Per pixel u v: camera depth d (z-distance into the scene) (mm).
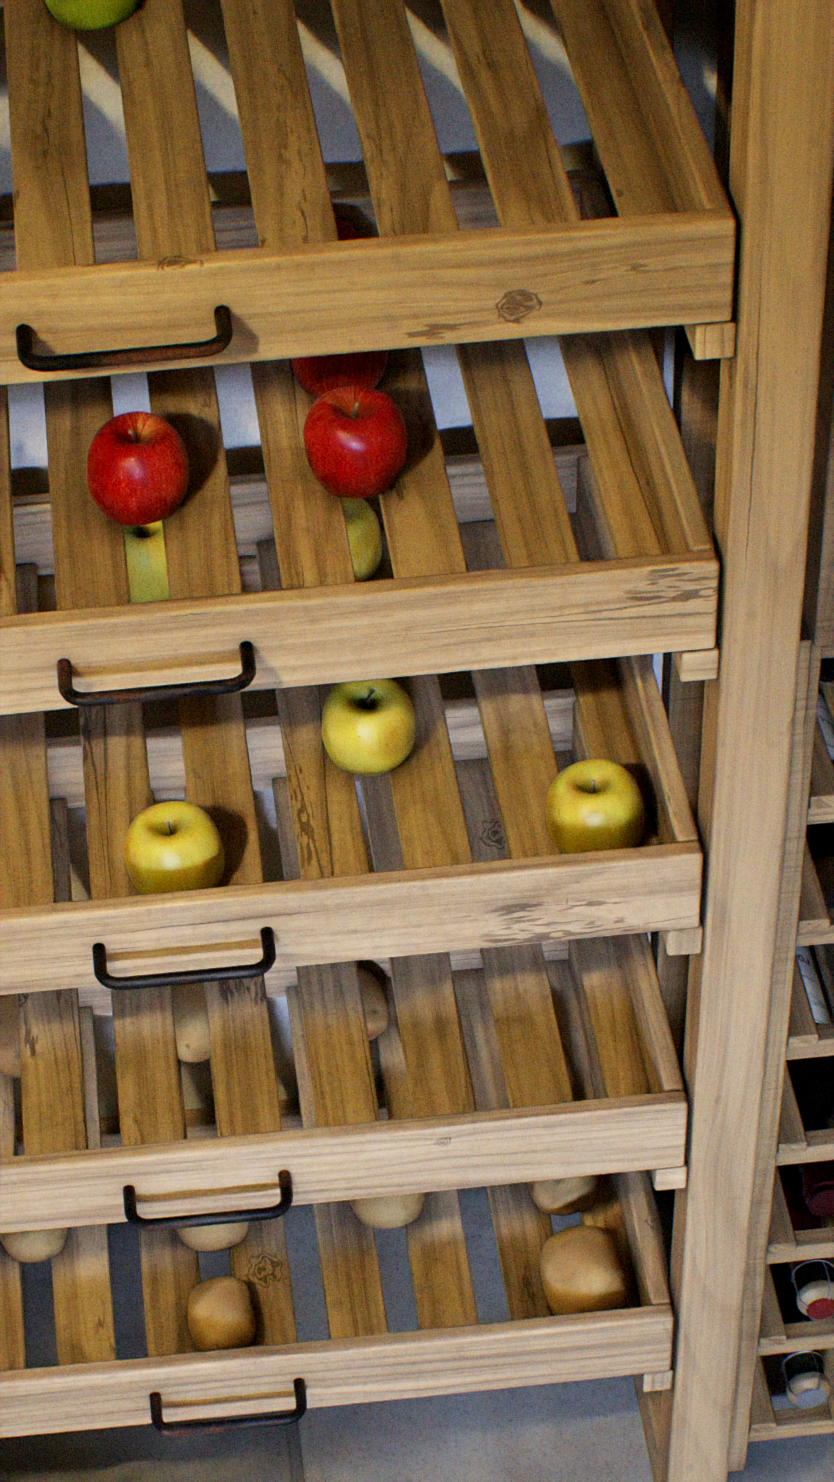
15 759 2083
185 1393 2242
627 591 1770
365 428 1864
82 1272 2347
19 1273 2350
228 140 2077
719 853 1914
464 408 2242
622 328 1647
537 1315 2296
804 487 1726
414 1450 2602
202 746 2082
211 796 2048
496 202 1719
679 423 2223
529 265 1616
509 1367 2251
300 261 1604
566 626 1784
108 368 1640
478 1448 2599
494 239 1605
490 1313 2696
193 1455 2611
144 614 1757
